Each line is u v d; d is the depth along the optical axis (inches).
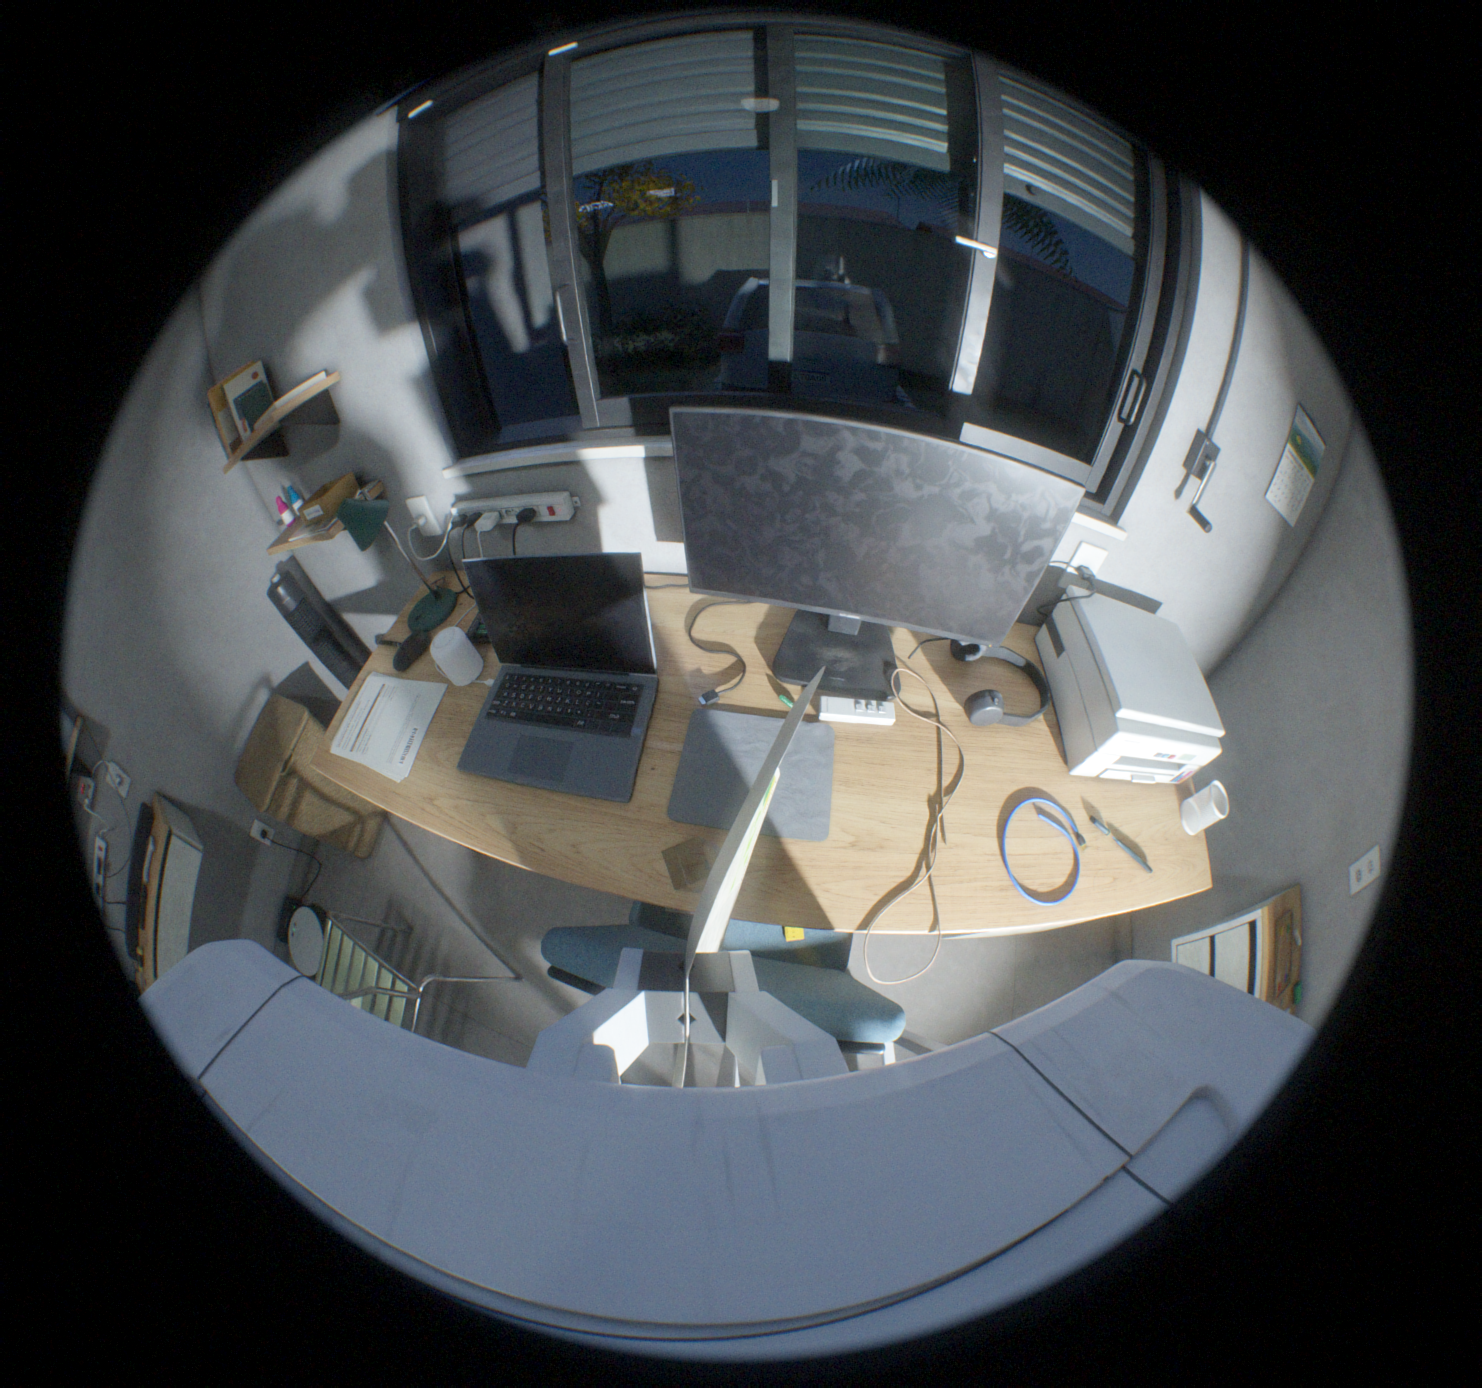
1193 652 27.30
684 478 20.13
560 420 28.36
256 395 13.07
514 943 40.66
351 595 43.96
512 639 26.10
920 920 18.33
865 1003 12.63
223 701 26.49
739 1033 2.56
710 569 25.00
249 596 29.97
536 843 21.08
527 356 80.64
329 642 42.48
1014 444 22.05
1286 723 14.92
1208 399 9.84
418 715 26.02
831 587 23.94
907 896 19.19
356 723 25.46
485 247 45.99
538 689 26.65
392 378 19.37
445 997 34.59
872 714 25.15
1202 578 20.77
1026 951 37.93
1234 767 22.77
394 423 22.96
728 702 26.75
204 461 14.11
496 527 32.56
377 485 27.57
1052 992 33.57
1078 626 23.31
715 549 23.65
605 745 24.22
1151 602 25.24
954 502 17.40
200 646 21.43
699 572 25.39
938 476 16.61
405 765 23.48
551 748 24.05
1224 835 22.07
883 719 24.96
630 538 32.33
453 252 14.31
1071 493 14.50
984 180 7.03
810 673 27.36
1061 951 36.79
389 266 10.94
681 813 22.24
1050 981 34.61
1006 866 19.40
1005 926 17.46
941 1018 34.64
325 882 40.53
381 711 26.21
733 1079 20.68
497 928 41.56
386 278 11.73
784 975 17.04
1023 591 20.02
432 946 38.60
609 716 25.36
